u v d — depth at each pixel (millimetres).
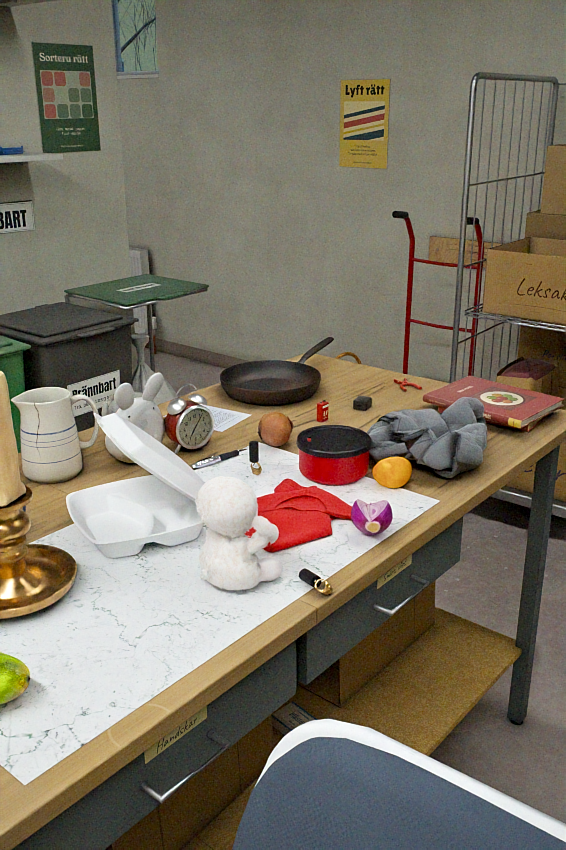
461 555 3119
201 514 1219
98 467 1694
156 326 5602
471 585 2924
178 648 1127
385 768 763
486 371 4136
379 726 1911
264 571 1263
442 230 4078
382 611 1404
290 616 1198
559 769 2114
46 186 3465
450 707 1970
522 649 2180
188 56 4823
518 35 3585
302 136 4461
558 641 2618
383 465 1572
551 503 2039
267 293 4936
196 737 1109
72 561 1276
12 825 852
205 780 1616
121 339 3207
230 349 5272
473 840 705
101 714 1005
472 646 2192
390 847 740
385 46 4002
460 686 2041
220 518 1197
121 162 3732
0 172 3292
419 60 3910
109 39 3540
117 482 1518
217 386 2179
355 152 4271
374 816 754
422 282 4232
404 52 3948
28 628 1171
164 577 1296
